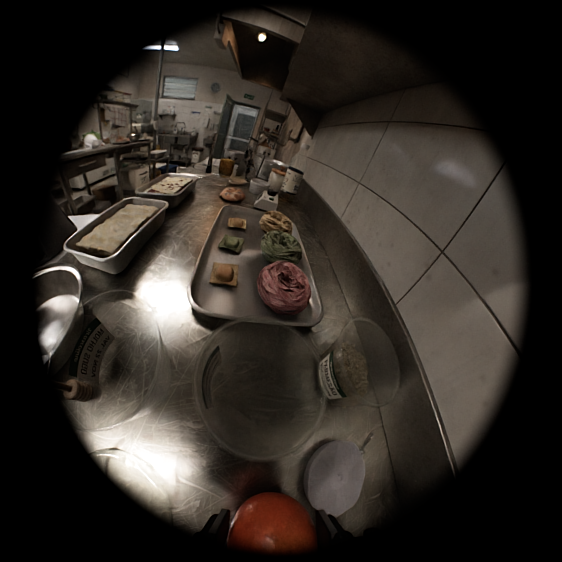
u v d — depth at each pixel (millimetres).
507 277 60
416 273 195
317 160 645
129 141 855
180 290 209
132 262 193
